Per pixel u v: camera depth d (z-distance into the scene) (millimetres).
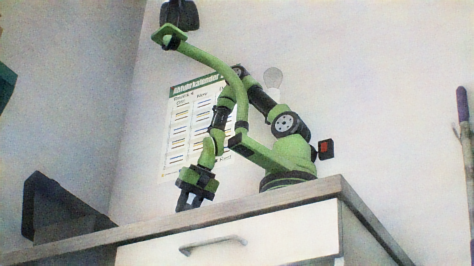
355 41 2094
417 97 1855
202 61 1417
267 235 1217
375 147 1839
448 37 1911
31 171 1990
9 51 2034
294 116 1545
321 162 1908
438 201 1651
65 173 2123
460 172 1662
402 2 2080
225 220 1286
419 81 1881
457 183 1650
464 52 1853
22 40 2099
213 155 1657
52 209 1898
